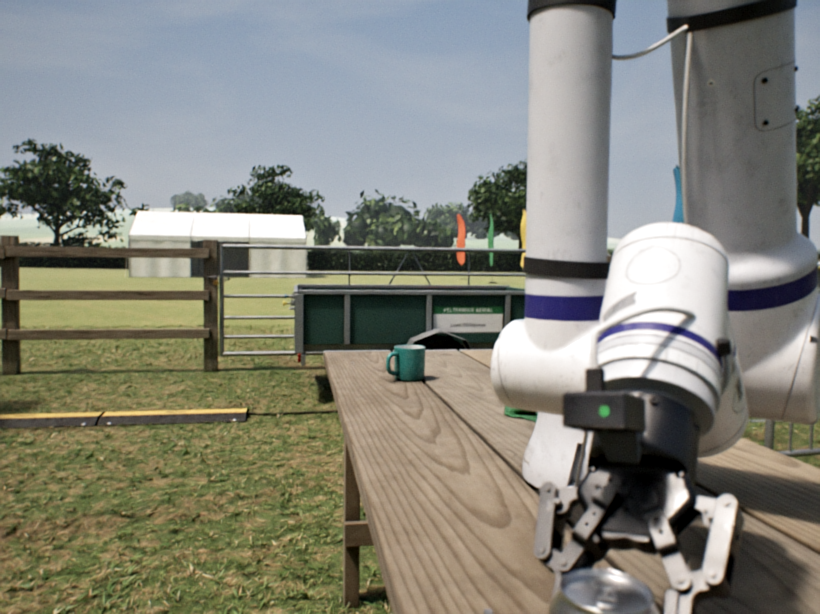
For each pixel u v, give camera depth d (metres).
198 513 2.692
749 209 0.702
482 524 0.781
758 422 4.320
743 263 0.721
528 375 0.699
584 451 0.817
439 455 1.055
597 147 0.675
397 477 0.946
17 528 2.547
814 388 0.726
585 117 0.668
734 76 0.655
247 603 2.015
